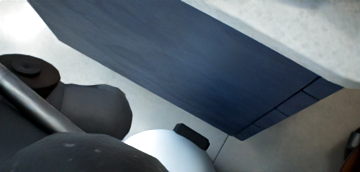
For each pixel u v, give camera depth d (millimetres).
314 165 1046
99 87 77
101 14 589
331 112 1069
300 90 458
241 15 308
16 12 1100
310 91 440
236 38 412
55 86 72
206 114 888
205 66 560
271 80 472
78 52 1084
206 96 727
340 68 303
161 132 796
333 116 1067
